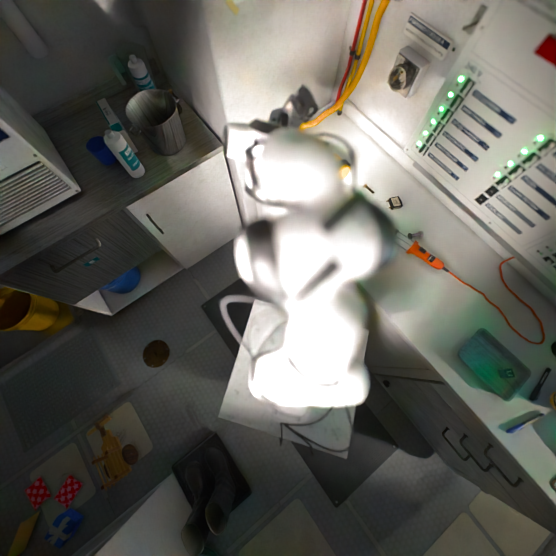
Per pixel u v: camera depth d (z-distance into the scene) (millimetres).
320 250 304
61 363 1734
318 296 326
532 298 983
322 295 325
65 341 1783
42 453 1580
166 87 1270
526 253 825
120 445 1514
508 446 835
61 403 1664
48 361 1741
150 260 1857
